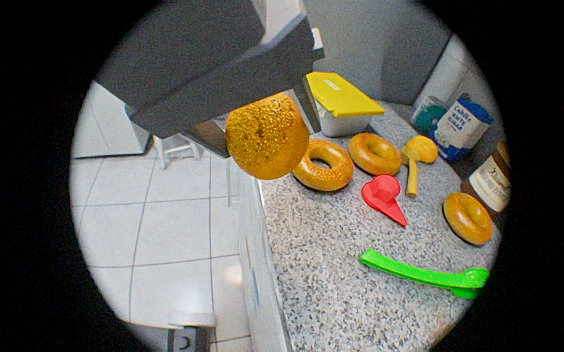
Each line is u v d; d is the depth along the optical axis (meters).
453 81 0.502
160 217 1.100
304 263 0.210
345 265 0.218
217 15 0.059
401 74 0.552
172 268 0.936
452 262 0.247
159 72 0.076
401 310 0.193
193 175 1.356
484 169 0.318
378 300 0.197
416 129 0.519
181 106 0.093
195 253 1.014
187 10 0.056
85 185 1.095
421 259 0.242
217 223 1.158
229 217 1.202
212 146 0.152
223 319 0.840
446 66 0.514
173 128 0.107
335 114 0.331
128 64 0.070
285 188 0.276
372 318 0.184
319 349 0.158
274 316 0.223
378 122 0.488
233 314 0.864
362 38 0.447
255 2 0.067
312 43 0.082
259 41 0.072
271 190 0.269
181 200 1.206
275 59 0.075
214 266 0.993
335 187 0.271
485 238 0.252
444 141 0.430
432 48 0.499
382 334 0.174
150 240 0.999
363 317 0.183
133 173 1.253
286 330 0.171
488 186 0.305
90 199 1.047
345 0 0.372
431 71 0.564
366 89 0.569
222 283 0.947
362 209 0.280
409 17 0.419
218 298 0.896
